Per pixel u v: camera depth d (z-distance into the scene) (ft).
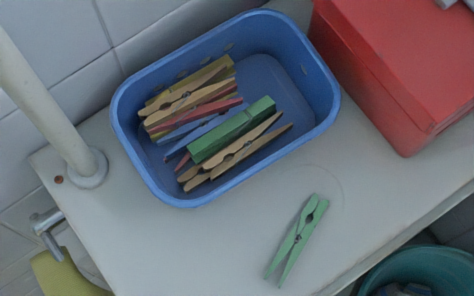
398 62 1.494
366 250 1.696
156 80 1.672
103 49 1.553
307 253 1.695
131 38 1.594
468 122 1.785
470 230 3.932
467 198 3.708
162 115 1.639
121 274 1.682
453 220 4.057
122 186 1.741
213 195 1.541
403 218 1.718
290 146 1.571
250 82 1.803
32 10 1.266
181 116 1.673
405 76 1.485
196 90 1.670
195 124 1.702
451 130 1.779
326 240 1.703
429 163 1.756
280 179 1.745
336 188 1.738
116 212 1.723
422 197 1.732
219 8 1.744
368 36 1.510
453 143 1.770
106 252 1.696
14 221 2.102
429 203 1.728
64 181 1.745
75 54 1.495
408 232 1.807
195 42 1.640
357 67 1.635
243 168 1.741
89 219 1.718
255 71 1.811
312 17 1.686
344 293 4.413
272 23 1.697
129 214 1.722
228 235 1.707
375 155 1.761
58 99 1.618
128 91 1.634
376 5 1.531
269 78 1.806
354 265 1.689
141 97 1.694
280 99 1.790
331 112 1.595
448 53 1.499
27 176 1.884
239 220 1.717
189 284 1.675
